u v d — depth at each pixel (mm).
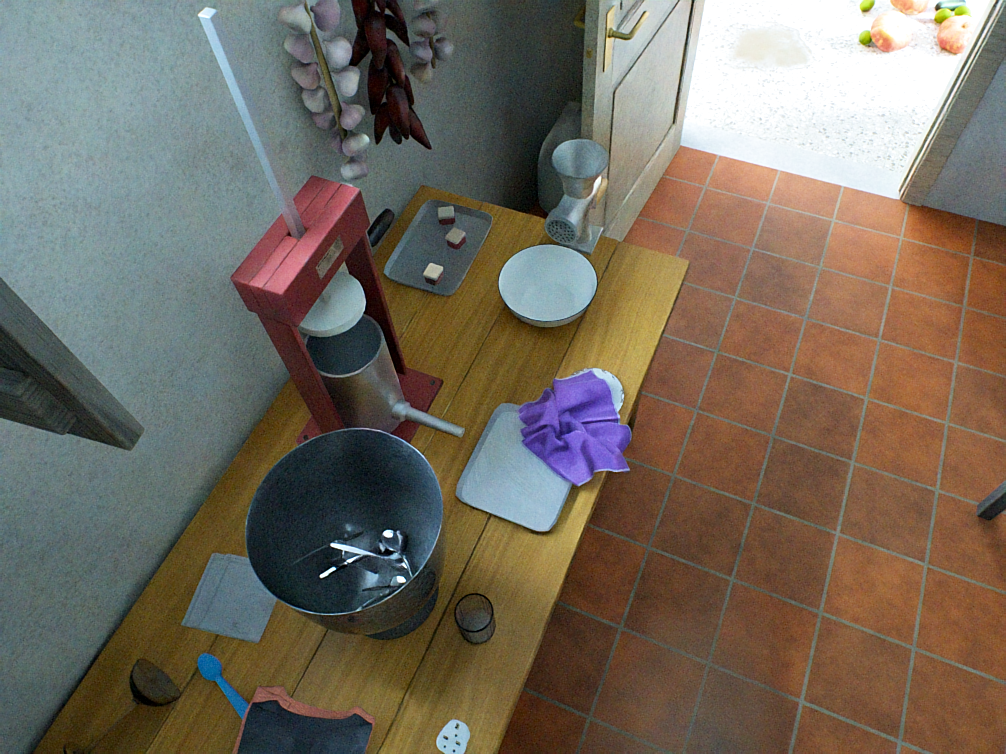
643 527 2271
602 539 2255
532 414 1551
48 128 965
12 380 421
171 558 1450
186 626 1379
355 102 1597
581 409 1579
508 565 1422
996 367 2530
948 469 2340
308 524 1283
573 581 2191
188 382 1379
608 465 1507
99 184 1064
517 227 1878
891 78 3337
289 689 1317
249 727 1257
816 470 2352
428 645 1354
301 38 1264
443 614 1382
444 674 1322
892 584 2158
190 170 1218
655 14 2162
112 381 1205
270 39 1295
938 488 2308
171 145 1164
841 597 2143
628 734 1972
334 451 1217
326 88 1487
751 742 1953
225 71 904
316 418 1432
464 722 1280
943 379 2512
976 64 2429
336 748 1244
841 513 2275
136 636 1374
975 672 2026
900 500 2291
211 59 1185
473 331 1713
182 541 1468
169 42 1099
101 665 1348
